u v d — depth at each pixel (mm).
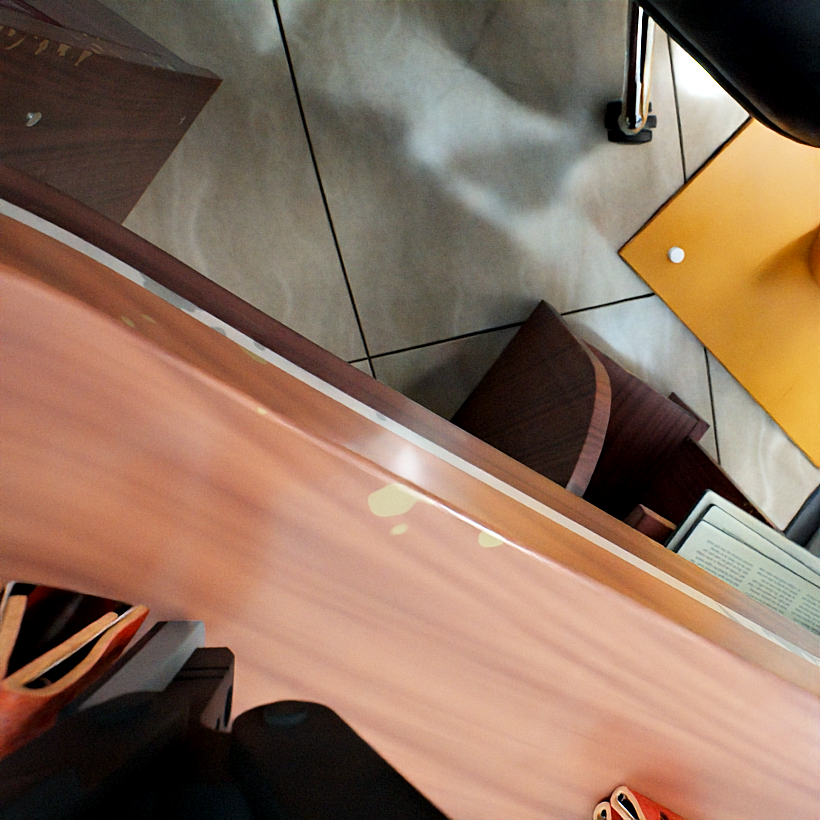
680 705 185
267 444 134
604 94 862
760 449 1082
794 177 957
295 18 738
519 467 336
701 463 863
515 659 165
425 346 882
